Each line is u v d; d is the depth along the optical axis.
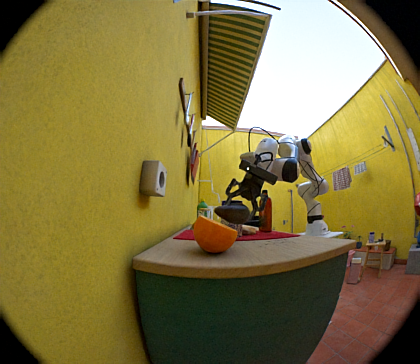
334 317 0.432
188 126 0.867
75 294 0.075
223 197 2.931
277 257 0.228
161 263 0.203
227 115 2.227
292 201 2.848
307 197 0.813
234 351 0.160
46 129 0.060
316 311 0.176
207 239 0.260
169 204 0.541
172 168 0.571
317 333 0.150
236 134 3.272
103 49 0.090
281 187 2.985
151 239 0.341
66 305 0.055
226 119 2.340
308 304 0.185
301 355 0.126
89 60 0.079
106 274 0.143
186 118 0.561
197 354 0.159
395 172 0.661
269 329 0.176
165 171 0.340
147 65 0.221
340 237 1.831
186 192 1.044
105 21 0.060
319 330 0.153
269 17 0.502
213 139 3.232
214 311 0.193
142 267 0.199
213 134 3.263
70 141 0.094
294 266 0.198
